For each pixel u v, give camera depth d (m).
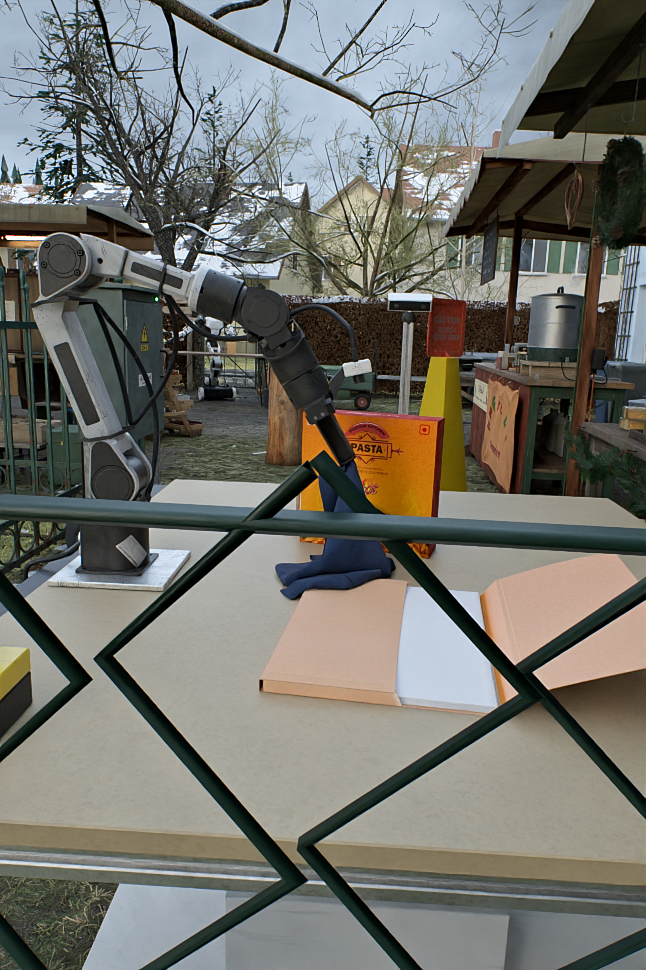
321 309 0.953
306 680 0.668
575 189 2.703
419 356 12.988
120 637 0.097
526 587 0.868
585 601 0.776
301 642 0.750
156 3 4.947
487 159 3.812
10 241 8.043
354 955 1.001
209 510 0.089
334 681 0.668
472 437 6.665
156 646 0.758
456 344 3.245
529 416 4.247
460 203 4.712
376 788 0.100
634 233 2.110
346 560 0.932
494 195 4.831
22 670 0.613
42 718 0.095
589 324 4.012
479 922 0.980
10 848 0.502
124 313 3.356
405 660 0.729
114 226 6.909
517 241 6.449
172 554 1.039
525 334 12.359
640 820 0.509
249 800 0.516
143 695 0.099
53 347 0.899
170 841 0.482
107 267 0.878
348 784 0.538
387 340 12.555
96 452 0.909
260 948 1.006
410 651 0.750
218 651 0.751
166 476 5.456
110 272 0.879
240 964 1.014
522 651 0.713
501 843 0.481
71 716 0.617
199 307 0.897
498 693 0.679
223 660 0.731
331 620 0.812
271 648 0.763
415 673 0.702
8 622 0.805
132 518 0.088
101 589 0.915
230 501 1.405
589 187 5.090
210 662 0.726
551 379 4.280
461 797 0.527
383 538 0.088
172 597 0.094
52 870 0.504
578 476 4.196
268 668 0.689
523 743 0.601
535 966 1.043
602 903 0.488
